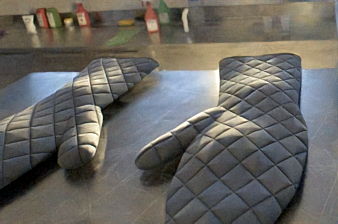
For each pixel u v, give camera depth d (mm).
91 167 350
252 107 399
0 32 2650
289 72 491
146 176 333
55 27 2750
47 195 314
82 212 293
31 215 292
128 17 2776
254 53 2170
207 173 299
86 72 541
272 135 343
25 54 2305
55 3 2834
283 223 271
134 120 432
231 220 248
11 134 364
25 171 332
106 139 396
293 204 289
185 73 560
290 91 437
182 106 458
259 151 318
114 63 564
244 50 2171
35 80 570
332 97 455
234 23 2513
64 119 402
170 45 2170
